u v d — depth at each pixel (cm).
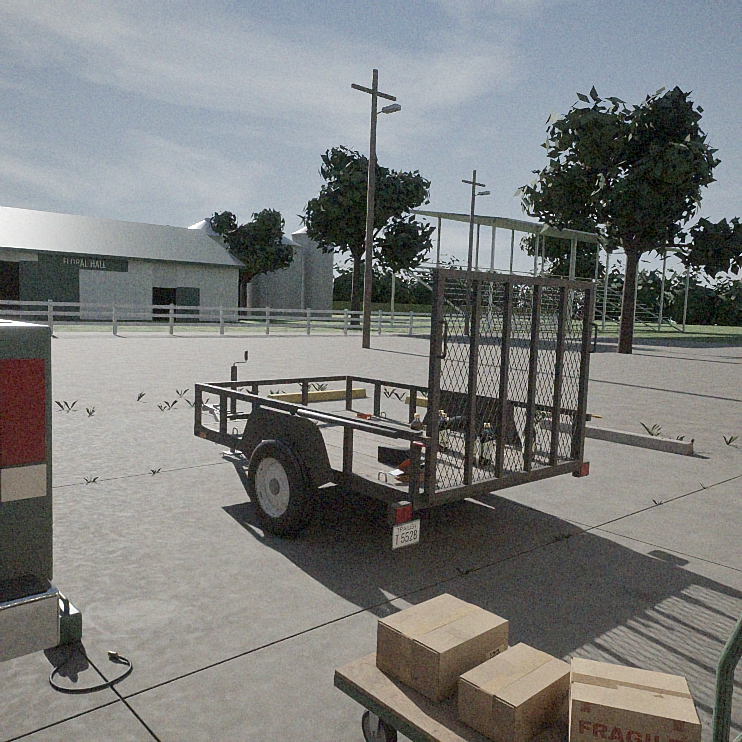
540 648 293.3
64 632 280.6
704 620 327.1
